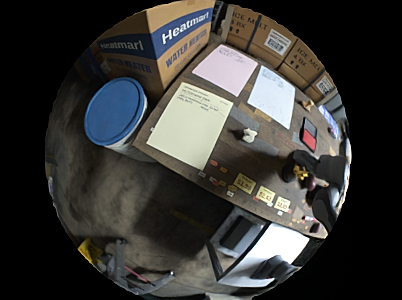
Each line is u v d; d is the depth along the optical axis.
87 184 1.313
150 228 1.294
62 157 1.326
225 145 0.542
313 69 0.405
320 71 0.359
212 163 0.530
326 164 0.317
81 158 1.352
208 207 1.355
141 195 1.341
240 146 0.544
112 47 0.356
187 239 1.296
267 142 0.552
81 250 0.752
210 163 0.530
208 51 0.612
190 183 1.382
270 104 0.579
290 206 0.518
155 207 1.331
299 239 0.594
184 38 0.428
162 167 1.391
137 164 1.383
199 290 1.162
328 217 0.209
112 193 1.323
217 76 0.586
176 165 0.524
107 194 1.317
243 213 1.213
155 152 0.527
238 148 0.543
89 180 1.323
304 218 0.496
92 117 0.520
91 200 1.288
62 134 1.374
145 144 0.530
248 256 0.579
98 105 0.529
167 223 1.313
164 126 0.541
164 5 0.155
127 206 1.314
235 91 0.578
